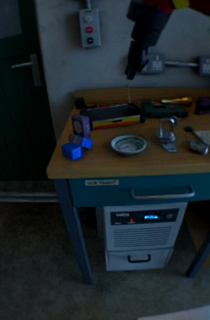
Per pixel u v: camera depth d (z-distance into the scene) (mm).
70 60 848
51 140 1283
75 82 907
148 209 704
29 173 1461
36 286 956
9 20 1842
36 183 1495
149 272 992
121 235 798
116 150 514
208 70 801
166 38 766
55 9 712
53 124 1154
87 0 670
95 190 557
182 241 1133
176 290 876
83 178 534
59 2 693
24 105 1163
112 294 905
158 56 779
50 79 901
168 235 794
